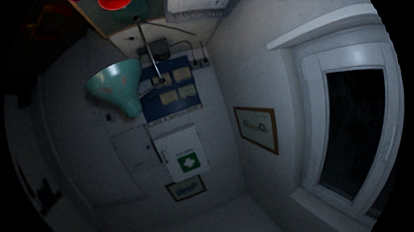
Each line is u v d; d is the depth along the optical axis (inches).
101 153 33.61
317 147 14.10
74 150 29.50
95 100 31.33
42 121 19.95
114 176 35.70
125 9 9.56
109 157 34.69
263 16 12.38
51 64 20.31
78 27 18.89
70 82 26.52
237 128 38.88
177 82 34.79
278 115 18.89
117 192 36.39
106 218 32.87
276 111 19.09
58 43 16.18
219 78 37.73
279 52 13.51
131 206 36.35
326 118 11.94
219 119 41.82
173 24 19.00
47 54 14.20
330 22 3.92
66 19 11.14
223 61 30.59
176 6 13.49
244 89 26.71
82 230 19.84
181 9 14.62
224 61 30.08
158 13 14.23
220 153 43.67
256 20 14.03
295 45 12.32
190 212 44.04
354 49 3.92
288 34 9.29
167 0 11.80
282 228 23.30
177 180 34.27
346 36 4.32
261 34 14.83
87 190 31.75
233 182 47.61
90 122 31.40
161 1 11.69
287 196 20.58
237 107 32.30
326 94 10.99
